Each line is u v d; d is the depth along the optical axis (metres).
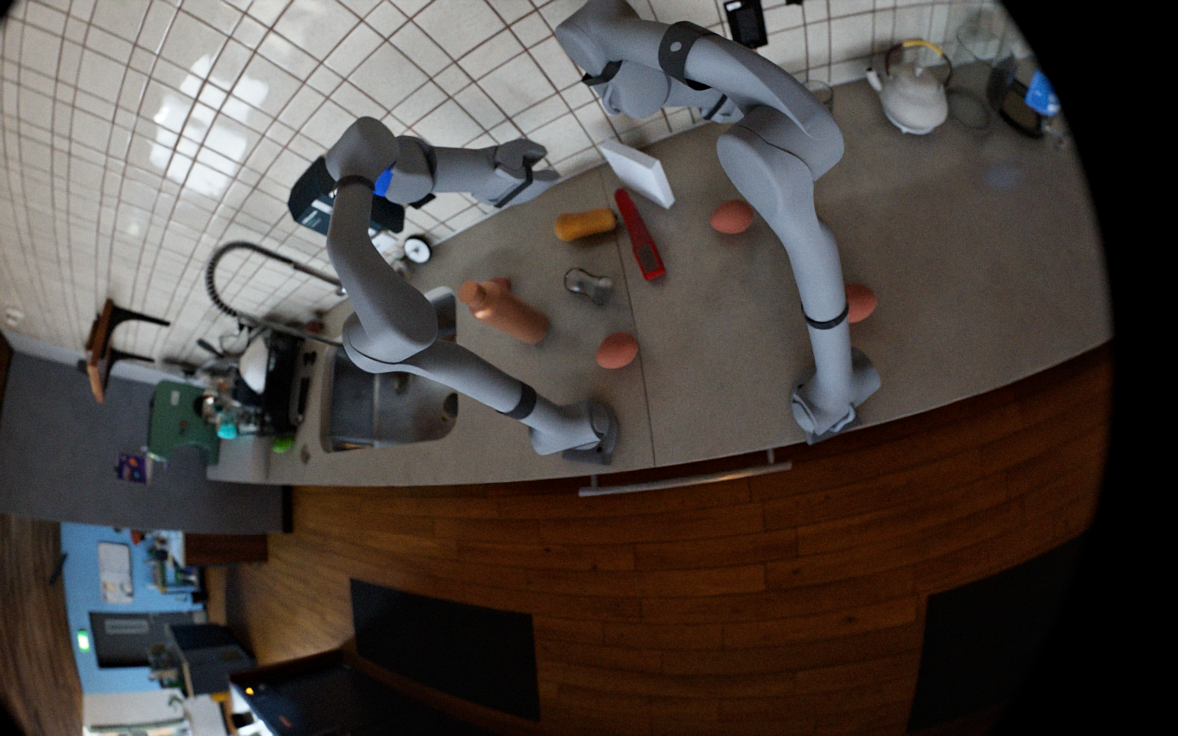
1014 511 0.497
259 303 1.276
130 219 0.703
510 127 0.692
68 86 0.301
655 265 0.642
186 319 1.305
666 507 1.330
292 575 2.793
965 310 0.325
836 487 0.982
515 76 0.575
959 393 0.321
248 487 2.672
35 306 0.900
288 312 1.377
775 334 0.526
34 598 1.351
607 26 0.252
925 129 0.358
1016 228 0.250
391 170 0.408
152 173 0.599
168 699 3.203
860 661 0.733
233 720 1.301
